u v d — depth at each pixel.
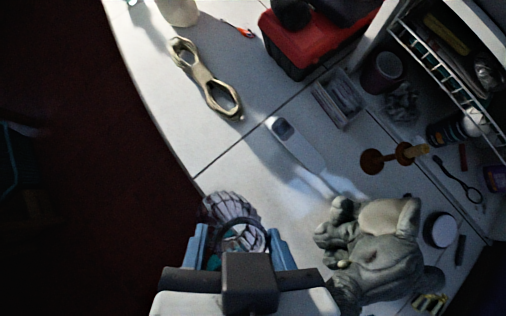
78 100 1.073
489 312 0.274
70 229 0.769
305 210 0.389
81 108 1.063
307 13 0.354
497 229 0.405
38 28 1.128
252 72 0.472
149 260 0.873
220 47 0.478
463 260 0.400
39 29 1.128
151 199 1.017
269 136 0.429
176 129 0.389
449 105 0.536
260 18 0.390
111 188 0.961
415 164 0.472
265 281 0.093
